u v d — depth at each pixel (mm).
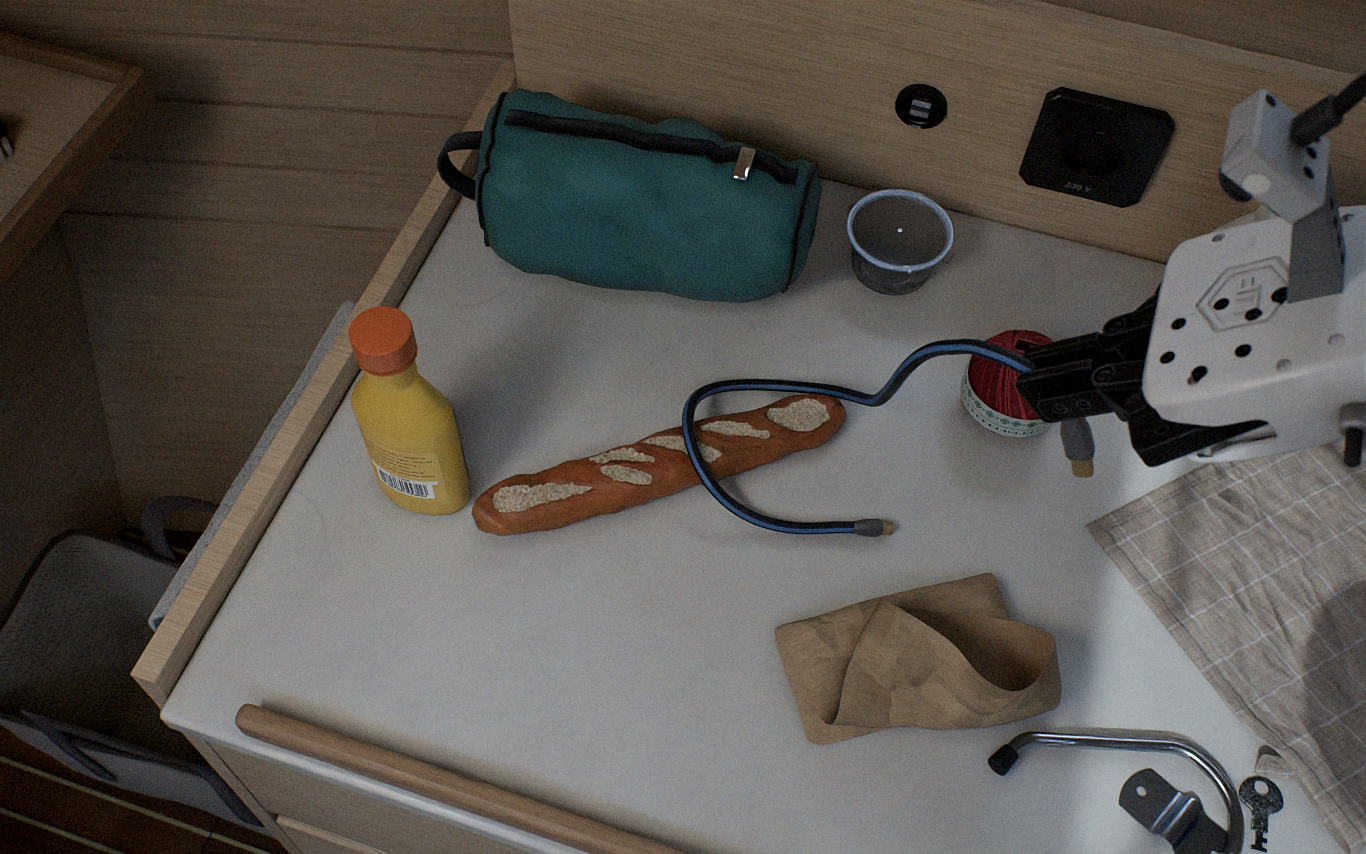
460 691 711
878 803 685
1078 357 584
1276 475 812
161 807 1430
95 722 1453
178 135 1250
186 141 1255
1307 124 444
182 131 1247
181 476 1570
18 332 1321
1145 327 562
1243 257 528
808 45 856
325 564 753
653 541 769
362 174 1275
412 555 758
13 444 1362
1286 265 510
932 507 790
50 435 1421
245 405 1498
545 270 855
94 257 1362
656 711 709
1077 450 620
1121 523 787
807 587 756
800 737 704
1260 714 719
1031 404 599
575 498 758
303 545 759
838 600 752
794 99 898
